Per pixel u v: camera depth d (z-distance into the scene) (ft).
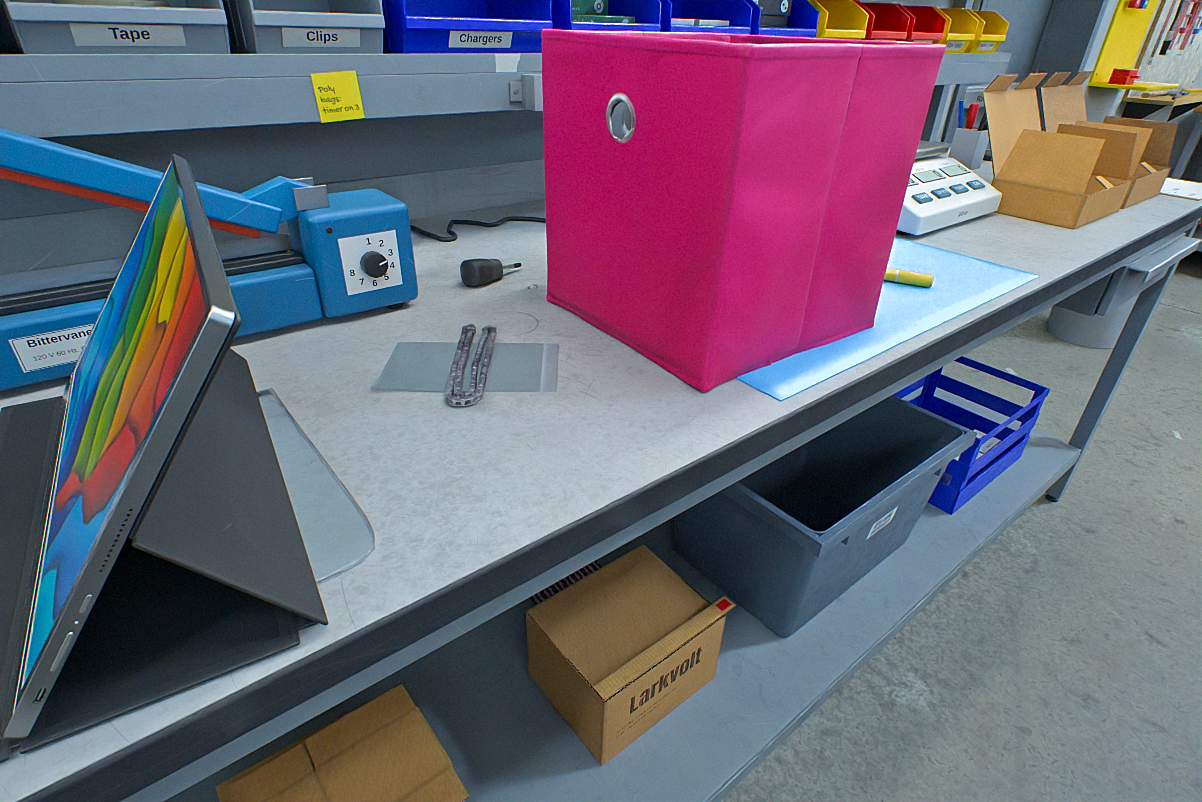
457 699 3.626
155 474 0.878
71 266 2.505
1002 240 3.472
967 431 4.357
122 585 1.212
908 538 4.896
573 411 1.826
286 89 2.299
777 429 1.838
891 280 2.813
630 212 1.947
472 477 1.552
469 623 1.498
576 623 3.444
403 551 1.332
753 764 3.448
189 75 2.112
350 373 1.972
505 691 3.679
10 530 1.329
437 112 2.670
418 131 3.269
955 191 3.657
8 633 1.113
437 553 1.331
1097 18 7.813
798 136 1.690
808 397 1.939
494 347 2.158
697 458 1.651
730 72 1.518
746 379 2.011
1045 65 8.342
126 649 1.093
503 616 4.135
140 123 2.084
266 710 1.095
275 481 1.446
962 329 2.447
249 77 2.217
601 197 2.036
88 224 2.610
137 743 0.974
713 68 1.548
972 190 3.761
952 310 2.564
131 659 1.076
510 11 3.058
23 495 1.424
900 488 3.796
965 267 3.035
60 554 1.067
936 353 2.376
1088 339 9.525
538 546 1.376
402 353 2.098
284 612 1.170
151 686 1.035
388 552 1.328
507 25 2.738
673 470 1.603
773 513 3.571
